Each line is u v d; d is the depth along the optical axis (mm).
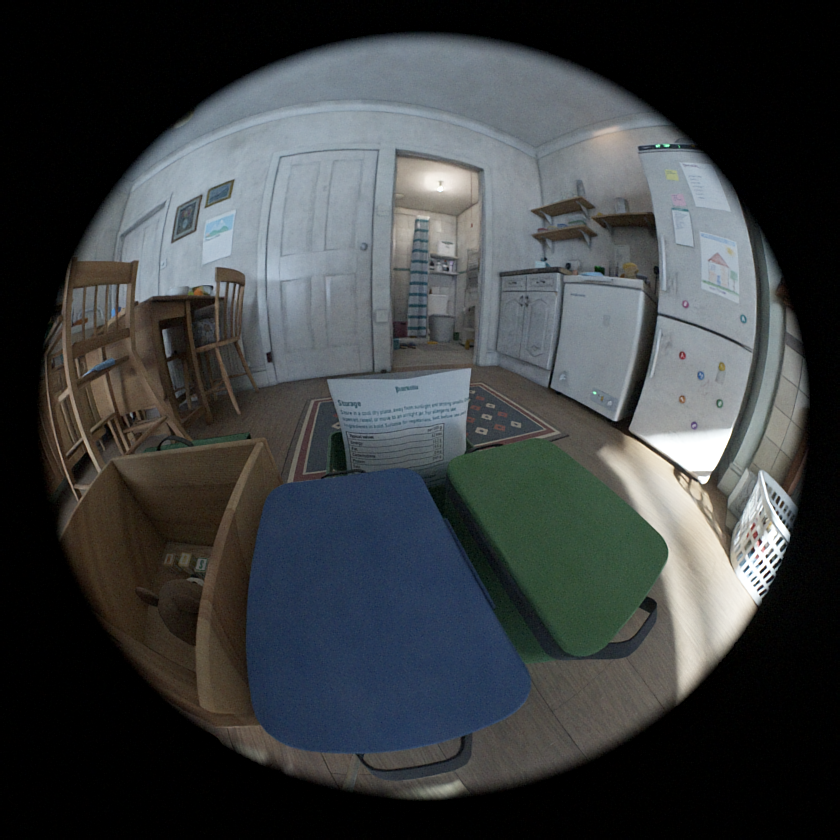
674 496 454
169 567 177
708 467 379
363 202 1093
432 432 363
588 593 106
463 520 227
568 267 1427
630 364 817
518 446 305
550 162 967
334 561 147
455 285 3562
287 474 638
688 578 172
